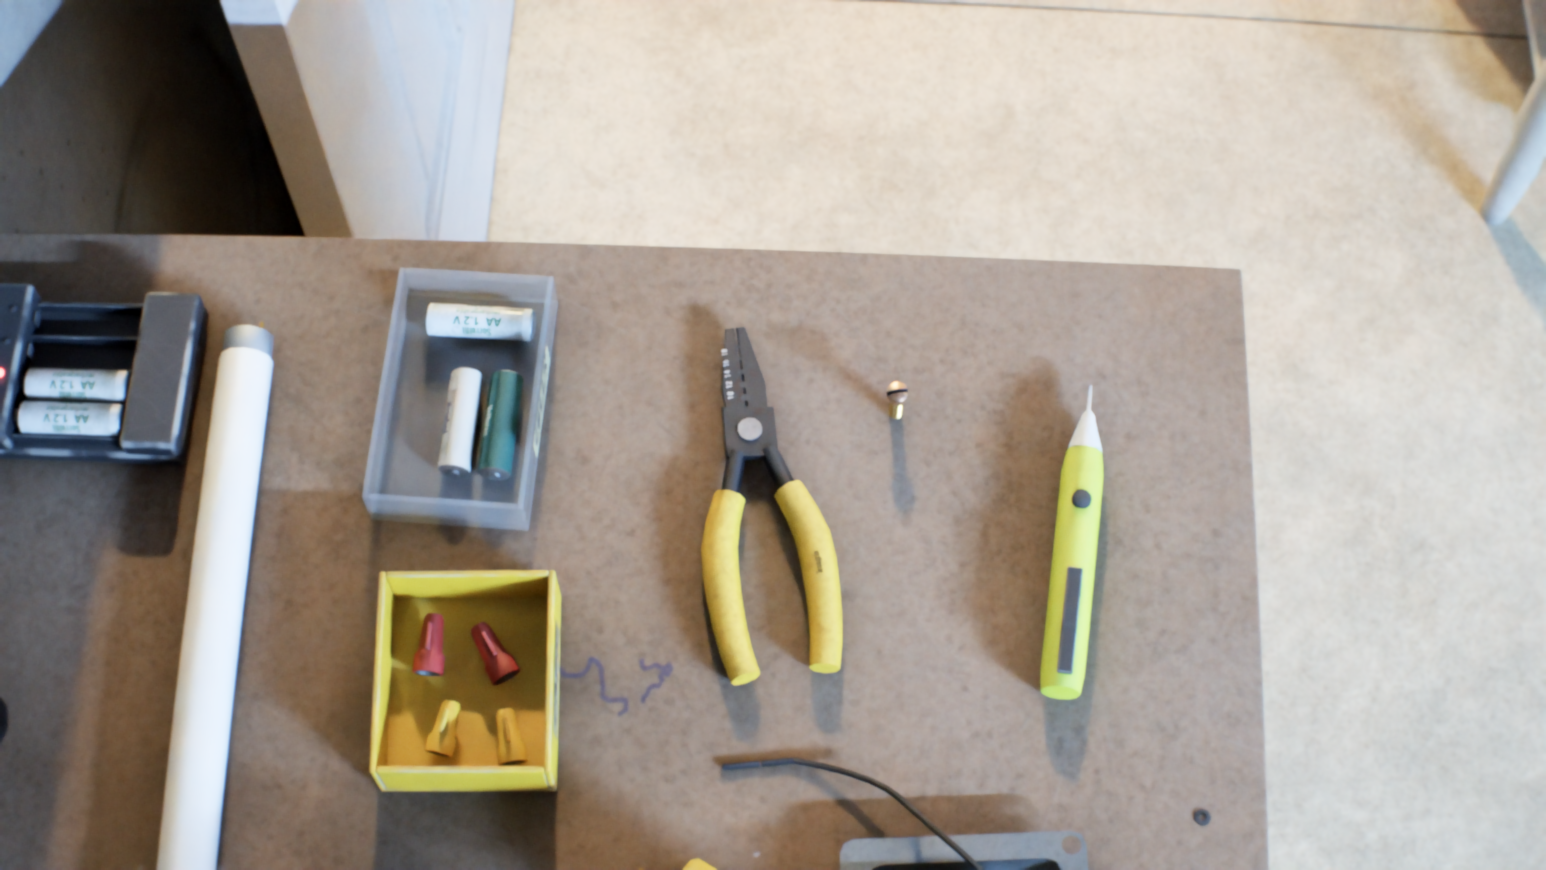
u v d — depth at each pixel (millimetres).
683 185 2102
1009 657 963
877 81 2152
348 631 966
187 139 1563
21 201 1226
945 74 2156
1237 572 979
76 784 936
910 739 947
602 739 947
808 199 2097
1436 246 2081
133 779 937
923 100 2143
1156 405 1012
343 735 947
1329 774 1868
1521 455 1991
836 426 1007
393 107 1637
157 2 1467
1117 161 2116
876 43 2170
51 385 986
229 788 936
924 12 2186
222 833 928
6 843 925
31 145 1237
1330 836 1846
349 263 1041
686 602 973
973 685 957
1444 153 2125
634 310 1031
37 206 1254
